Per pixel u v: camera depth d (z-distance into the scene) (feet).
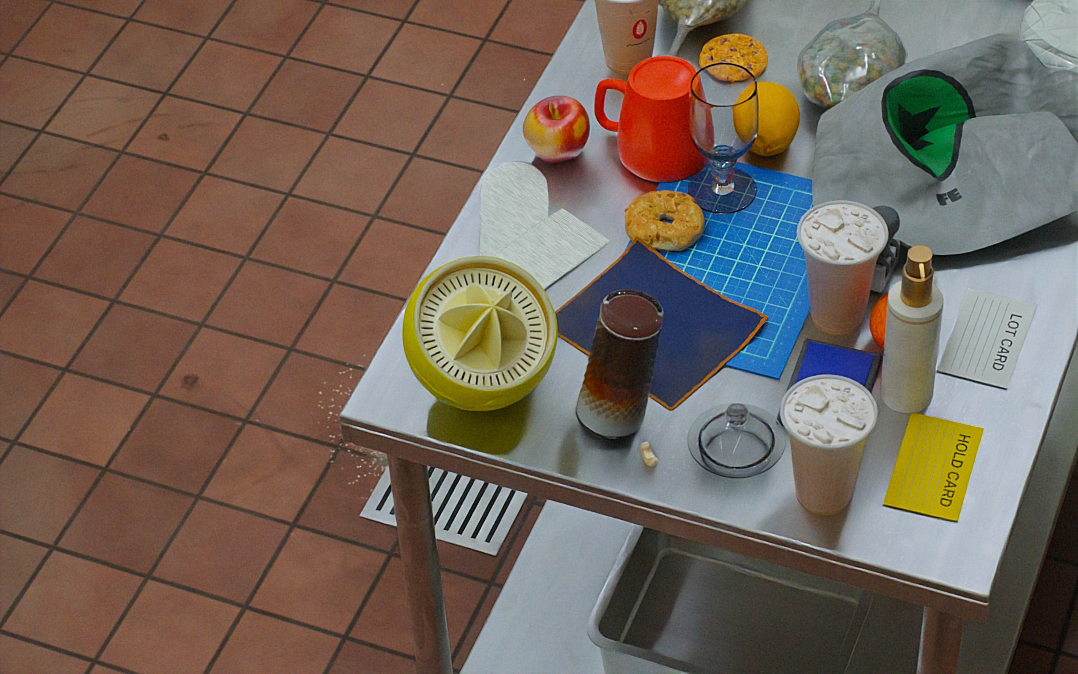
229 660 11.278
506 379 8.157
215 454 12.135
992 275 8.703
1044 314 8.565
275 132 13.749
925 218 8.901
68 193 13.462
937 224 8.877
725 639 10.290
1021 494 8.019
